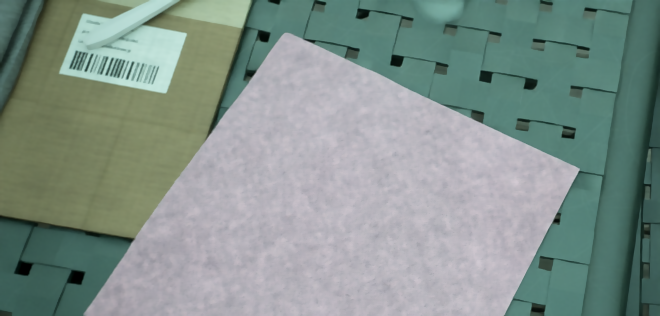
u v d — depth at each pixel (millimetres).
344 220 632
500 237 630
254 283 615
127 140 651
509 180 644
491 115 667
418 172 645
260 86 669
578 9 700
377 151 651
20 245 629
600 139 661
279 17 695
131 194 636
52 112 658
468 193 642
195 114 658
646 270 1382
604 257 626
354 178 643
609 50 687
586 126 664
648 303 927
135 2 691
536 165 648
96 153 647
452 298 614
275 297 612
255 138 651
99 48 677
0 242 629
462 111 669
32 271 623
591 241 632
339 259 622
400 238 627
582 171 650
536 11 699
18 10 671
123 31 677
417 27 694
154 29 683
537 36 692
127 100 662
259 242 626
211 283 615
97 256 626
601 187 647
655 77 682
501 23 696
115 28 674
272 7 699
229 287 614
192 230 626
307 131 656
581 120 665
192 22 686
